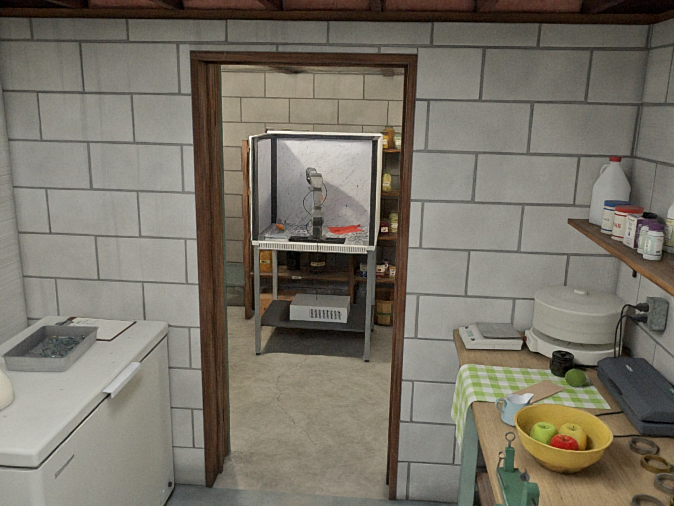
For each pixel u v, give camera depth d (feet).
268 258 16.754
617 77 7.697
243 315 17.252
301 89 16.372
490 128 7.976
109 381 6.970
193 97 8.180
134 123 8.352
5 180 8.519
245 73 16.397
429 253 8.438
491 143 8.020
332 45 7.905
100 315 9.072
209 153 8.720
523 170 8.065
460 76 7.851
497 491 4.990
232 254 17.634
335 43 7.896
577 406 6.412
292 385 13.090
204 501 9.267
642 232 6.092
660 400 5.989
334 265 17.463
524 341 8.149
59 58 8.219
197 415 9.334
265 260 16.750
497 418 6.138
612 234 6.803
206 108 8.515
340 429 11.379
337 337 15.797
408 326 8.712
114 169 8.523
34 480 5.611
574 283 8.365
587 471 5.280
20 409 6.244
